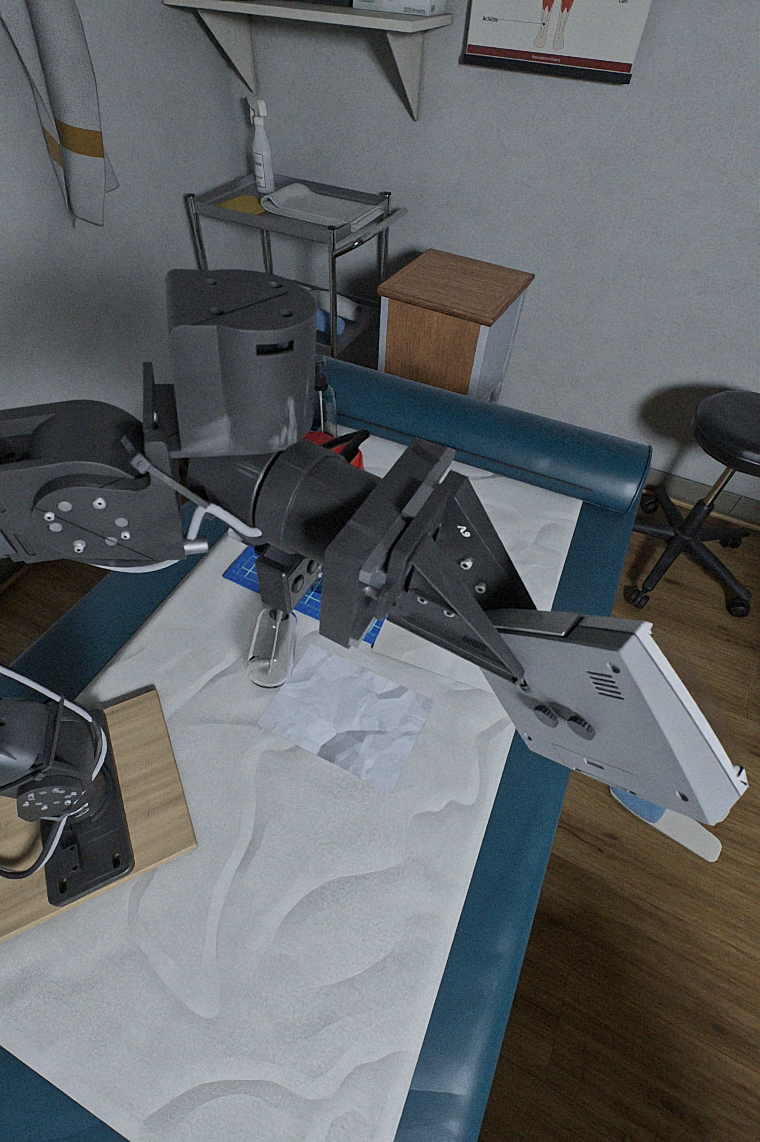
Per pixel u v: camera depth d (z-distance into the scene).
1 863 0.518
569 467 0.884
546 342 1.822
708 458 1.846
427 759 0.613
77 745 0.464
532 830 0.573
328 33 1.505
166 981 0.476
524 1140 0.922
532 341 1.841
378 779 0.595
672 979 1.074
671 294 1.566
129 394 1.801
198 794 0.578
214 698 0.650
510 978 0.498
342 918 0.511
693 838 1.238
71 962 0.482
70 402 0.260
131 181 1.524
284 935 0.501
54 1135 0.416
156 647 0.692
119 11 1.329
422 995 0.478
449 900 0.525
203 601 0.741
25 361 1.440
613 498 0.874
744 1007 1.051
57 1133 0.416
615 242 1.540
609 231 1.529
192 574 0.772
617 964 1.087
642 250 1.525
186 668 0.674
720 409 1.405
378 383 0.975
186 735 0.619
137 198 1.561
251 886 0.525
